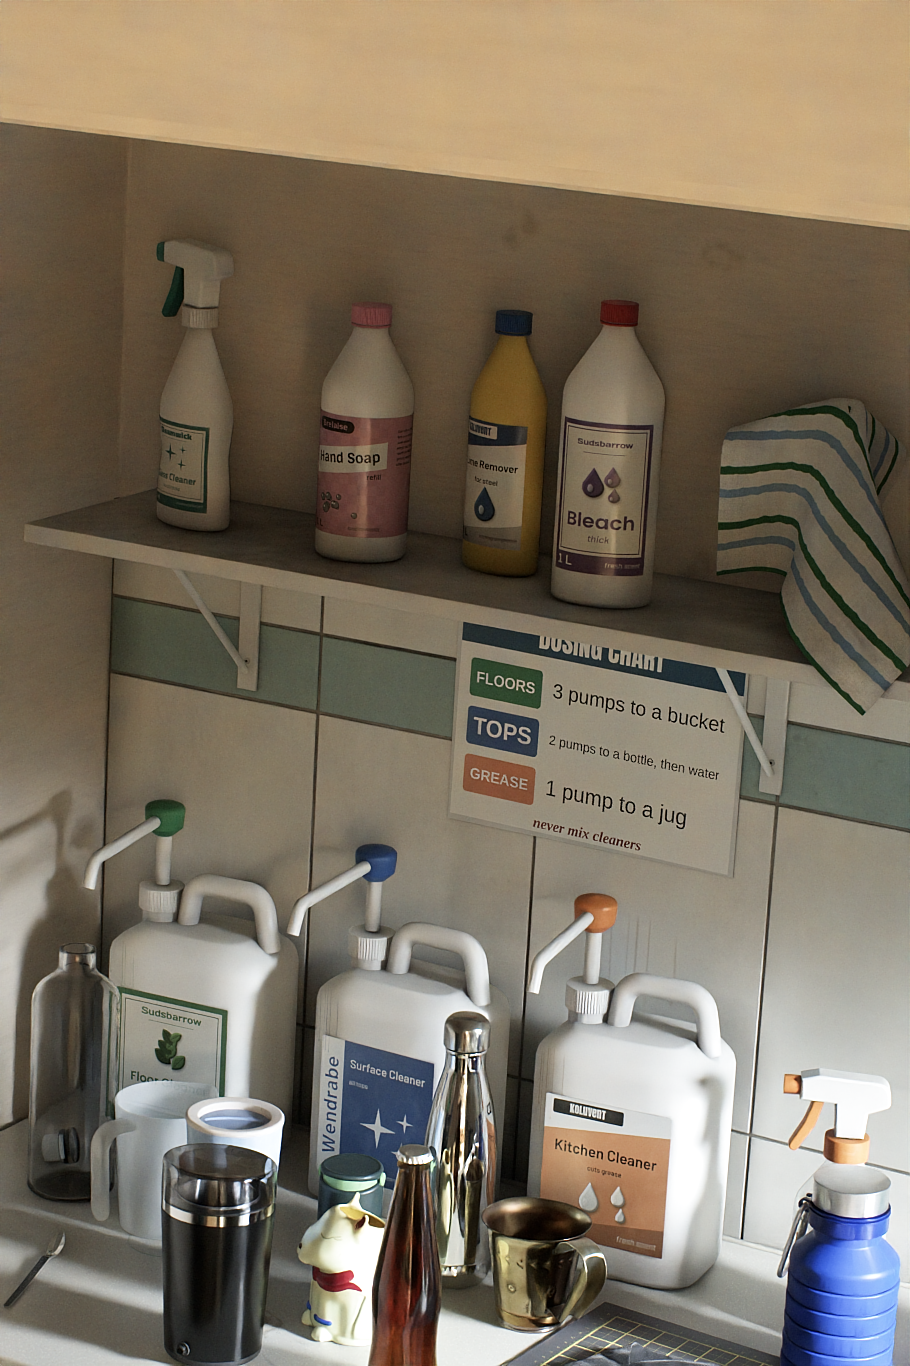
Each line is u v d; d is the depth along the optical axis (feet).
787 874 10.817
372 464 10.630
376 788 11.461
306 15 1.964
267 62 1.982
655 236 10.627
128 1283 10.589
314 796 11.586
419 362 11.100
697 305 10.608
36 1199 11.157
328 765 11.531
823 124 1.833
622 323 10.181
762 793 10.803
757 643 10.023
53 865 11.781
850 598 9.750
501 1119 11.234
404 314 11.090
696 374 10.655
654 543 10.347
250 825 11.722
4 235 10.925
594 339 10.794
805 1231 10.209
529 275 10.855
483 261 10.920
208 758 11.748
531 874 11.253
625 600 10.319
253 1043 11.346
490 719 11.197
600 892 11.139
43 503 11.365
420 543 11.045
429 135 1.943
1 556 11.205
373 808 11.482
